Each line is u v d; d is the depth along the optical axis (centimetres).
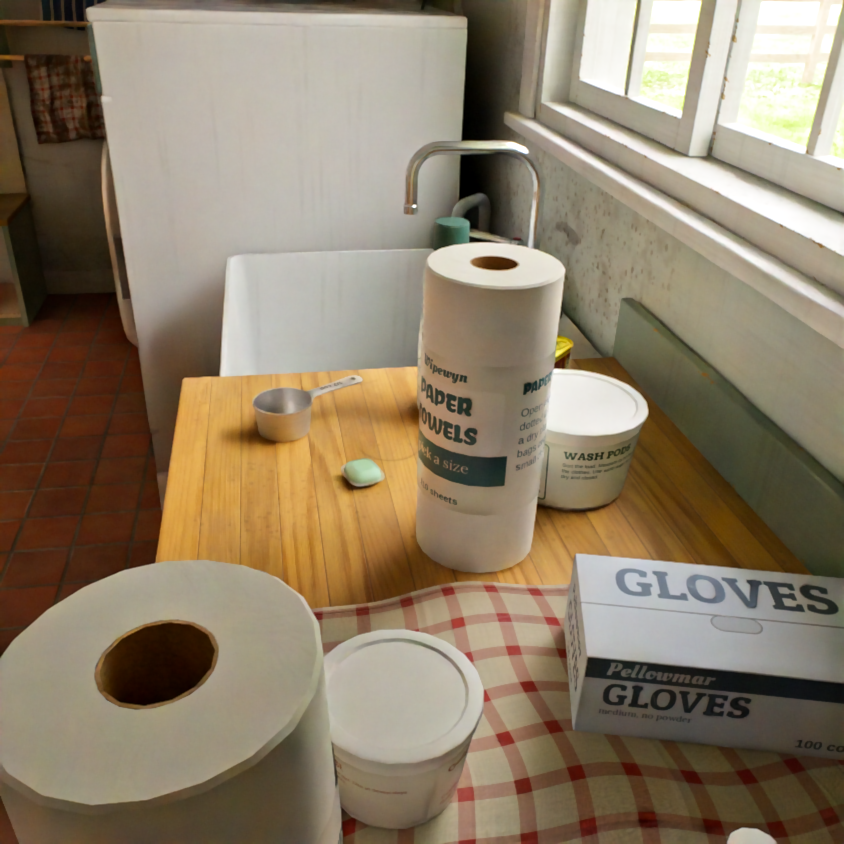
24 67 344.3
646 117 122.9
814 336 80.3
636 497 90.3
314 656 29.4
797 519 81.1
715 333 98.0
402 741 51.6
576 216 138.9
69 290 389.7
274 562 78.9
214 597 32.1
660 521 86.5
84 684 28.5
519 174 167.9
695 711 60.0
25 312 352.1
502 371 68.0
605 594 64.4
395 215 176.6
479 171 198.1
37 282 372.6
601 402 88.0
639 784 58.7
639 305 115.6
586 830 55.5
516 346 67.2
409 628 71.5
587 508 87.5
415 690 55.2
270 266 170.4
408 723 52.8
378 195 173.9
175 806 24.9
